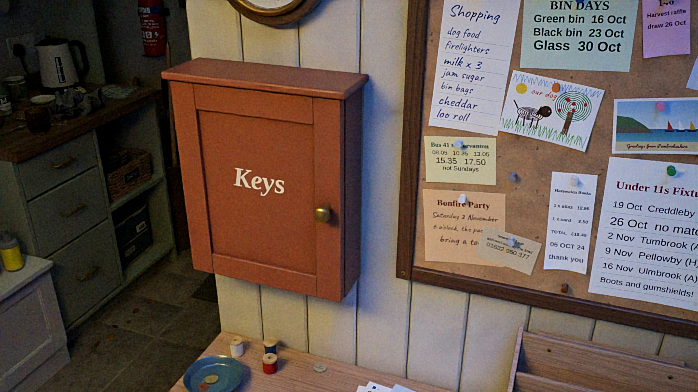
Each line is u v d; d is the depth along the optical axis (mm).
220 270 1003
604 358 888
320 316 1092
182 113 896
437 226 914
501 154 833
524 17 748
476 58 790
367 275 1017
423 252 943
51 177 2229
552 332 937
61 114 2385
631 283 843
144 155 2756
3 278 2082
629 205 799
